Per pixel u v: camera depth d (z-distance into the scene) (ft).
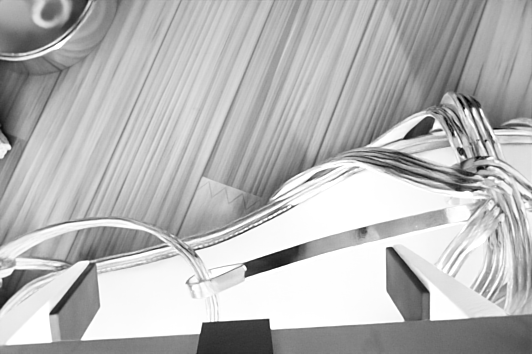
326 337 0.168
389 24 0.792
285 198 0.719
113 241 0.799
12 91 0.899
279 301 0.683
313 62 0.802
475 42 0.759
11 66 0.873
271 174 0.774
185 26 0.861
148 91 0.847
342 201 0.703
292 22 0.824
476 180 0.575
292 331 0.173
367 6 0.806
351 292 0.674
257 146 0.789
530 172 0.674
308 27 0.817
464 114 0.610
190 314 0.691
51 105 0.877
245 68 0.822
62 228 0.577
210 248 0.711
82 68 0.882
